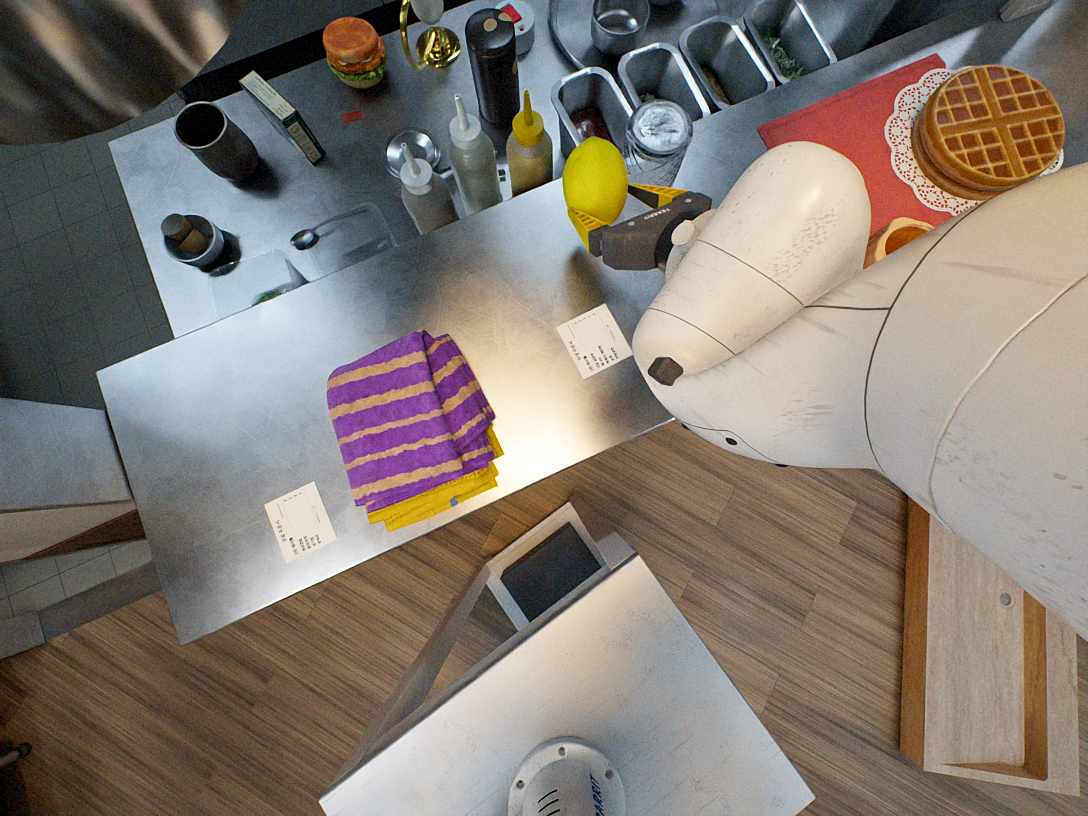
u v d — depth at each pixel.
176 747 1.344
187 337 0.496
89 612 1.402
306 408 0.484
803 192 0.173
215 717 1.356
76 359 1.524
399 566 1.420
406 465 0.421
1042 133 0.487
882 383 0.087
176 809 1.319
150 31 0.123
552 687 0.413
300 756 1.340
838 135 0.530
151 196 0.686
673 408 0.180
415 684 0.590
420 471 0.423
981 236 0.076
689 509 1.444
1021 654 1.352
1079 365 0.056
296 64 1.694
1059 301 0.060
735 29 0.611
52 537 0.485
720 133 0.532
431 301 0.502
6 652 1.292
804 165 0.173
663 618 0.421
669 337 0.215
